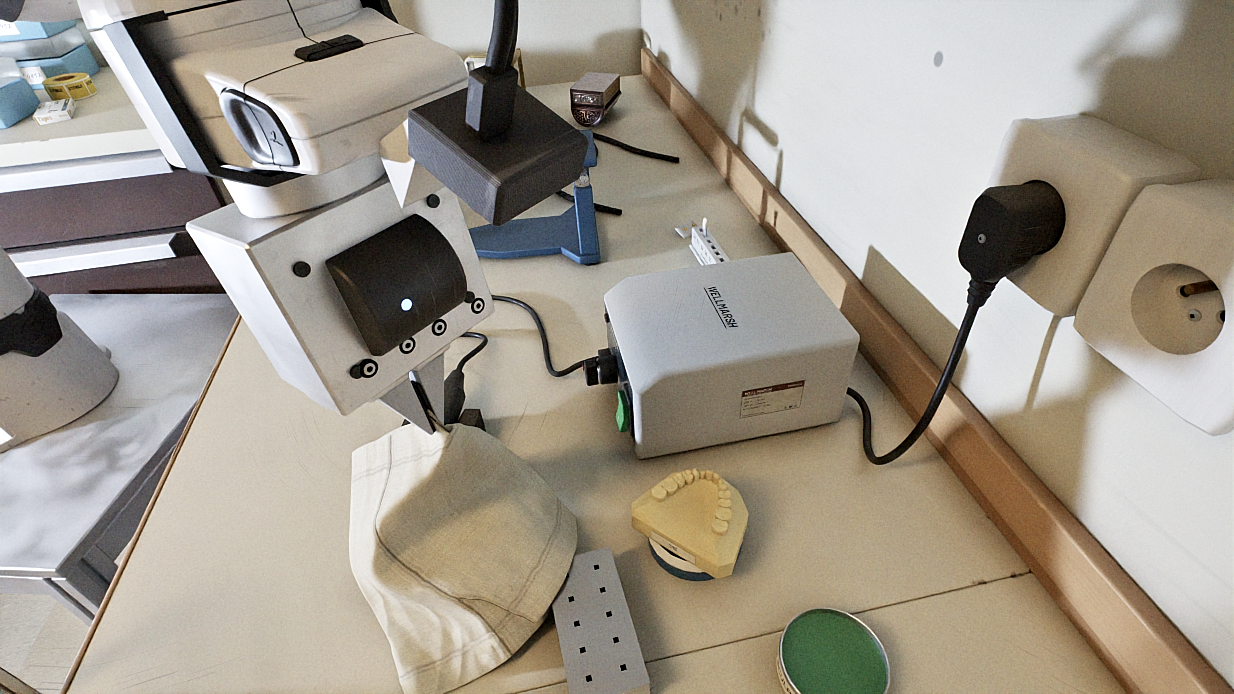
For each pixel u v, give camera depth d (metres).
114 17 0.189
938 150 0.448
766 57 0.709
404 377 0.312
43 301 0.718
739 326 0.466
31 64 1.014
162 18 0.187
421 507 0.366
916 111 0.465
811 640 0.364
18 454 0.708
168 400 0.767
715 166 0.907
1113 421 0.343
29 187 0.863
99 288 1.005
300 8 0.203
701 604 0.398
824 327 0.461
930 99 0.448
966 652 0.368
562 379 0.570
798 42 0.629
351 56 0.197
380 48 0.203
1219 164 0.271
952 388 0.468
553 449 0.505
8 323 0.676
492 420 0.533
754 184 0.769
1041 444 0.398
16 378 0.699
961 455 0.456
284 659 0.383
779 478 0.472
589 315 0.644
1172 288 0.275
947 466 0.474
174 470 0.506
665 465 0.487
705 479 0.422
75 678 0.380
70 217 0.930
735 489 0.426
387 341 0.253
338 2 0.216
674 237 0.760
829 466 0.479
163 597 0.419
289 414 0.551
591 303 0.661
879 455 0.485
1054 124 0.320
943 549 0.420
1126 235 0.276
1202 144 0.276
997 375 0.427
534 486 0.429
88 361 0.767
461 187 0.165
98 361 0.786
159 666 0.383
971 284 0.348
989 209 0.319
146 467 0.691
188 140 0.199
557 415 0.535
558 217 0.785
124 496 0.663
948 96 0.429
